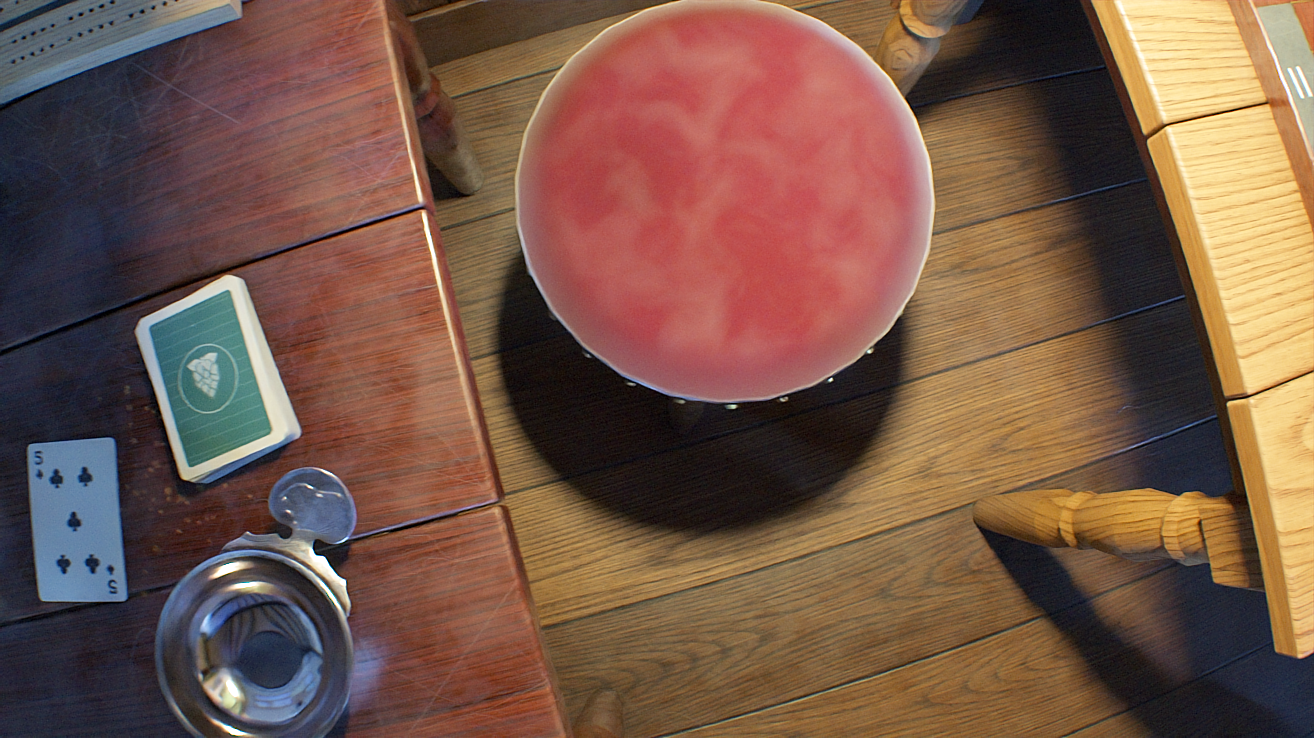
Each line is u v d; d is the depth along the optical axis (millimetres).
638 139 793
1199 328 604
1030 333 1242
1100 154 1268
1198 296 523
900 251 790
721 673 1197
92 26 503
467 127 1269
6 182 514
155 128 516
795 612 1205
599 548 1213
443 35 1198
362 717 483
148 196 512
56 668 484
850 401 1232
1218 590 1205
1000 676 1195
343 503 470
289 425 487
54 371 502
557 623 1203
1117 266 1252
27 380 501
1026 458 1225
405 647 487
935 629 1202
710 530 1216
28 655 484
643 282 781
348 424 499
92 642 486
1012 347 1240
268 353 500
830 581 1209
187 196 512
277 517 467
